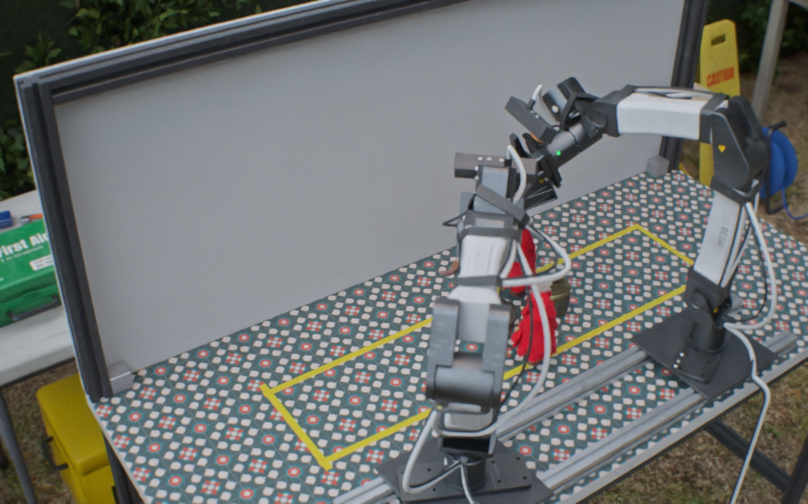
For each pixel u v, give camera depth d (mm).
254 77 1535
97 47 2580
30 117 1302
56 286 1893
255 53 1514
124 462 1517
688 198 2195
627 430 1546
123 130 1444
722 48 3646
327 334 1780
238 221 1659
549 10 1844
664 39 2093
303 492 1470
